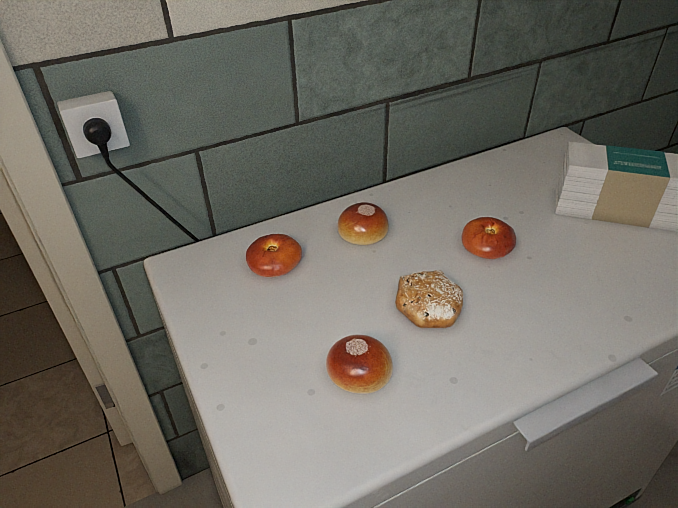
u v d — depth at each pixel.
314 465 0.732
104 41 0.865
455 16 1.128
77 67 0.869
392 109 1.191
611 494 1.353
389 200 1.153
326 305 0.940
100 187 0.997
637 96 1.550
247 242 1.063
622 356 0.855
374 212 1.052
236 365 0.852
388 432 0.765
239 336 0.894
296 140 1.127
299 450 0.748
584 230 1.072
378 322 0.910
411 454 0.741
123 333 1.213
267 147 1.105
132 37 0.879
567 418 0.797
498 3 1.158
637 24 1.383
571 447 1.000
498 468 0.893
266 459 0.739
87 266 1.063
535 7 1.208
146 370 1.308
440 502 0.863
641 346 0.869
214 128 1.030
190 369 0.849
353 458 0.738
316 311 0.930
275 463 0.735
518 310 0.925
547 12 1.231
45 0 0.801
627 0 1.320
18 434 1.745
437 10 1.101
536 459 0.952
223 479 0.733
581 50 1.347
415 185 1.191
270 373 0.840
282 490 0.708
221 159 1.074
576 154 1.064
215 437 0.765
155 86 0.938
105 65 0.885
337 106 1.124
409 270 0.999
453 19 1.130
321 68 1.059
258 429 0.772
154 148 1.000
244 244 1.059
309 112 1.102
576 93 1.429
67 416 1.788
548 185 1.182
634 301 0.936
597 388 0.833
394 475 0.725
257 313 0.929
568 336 0.883
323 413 0.788
